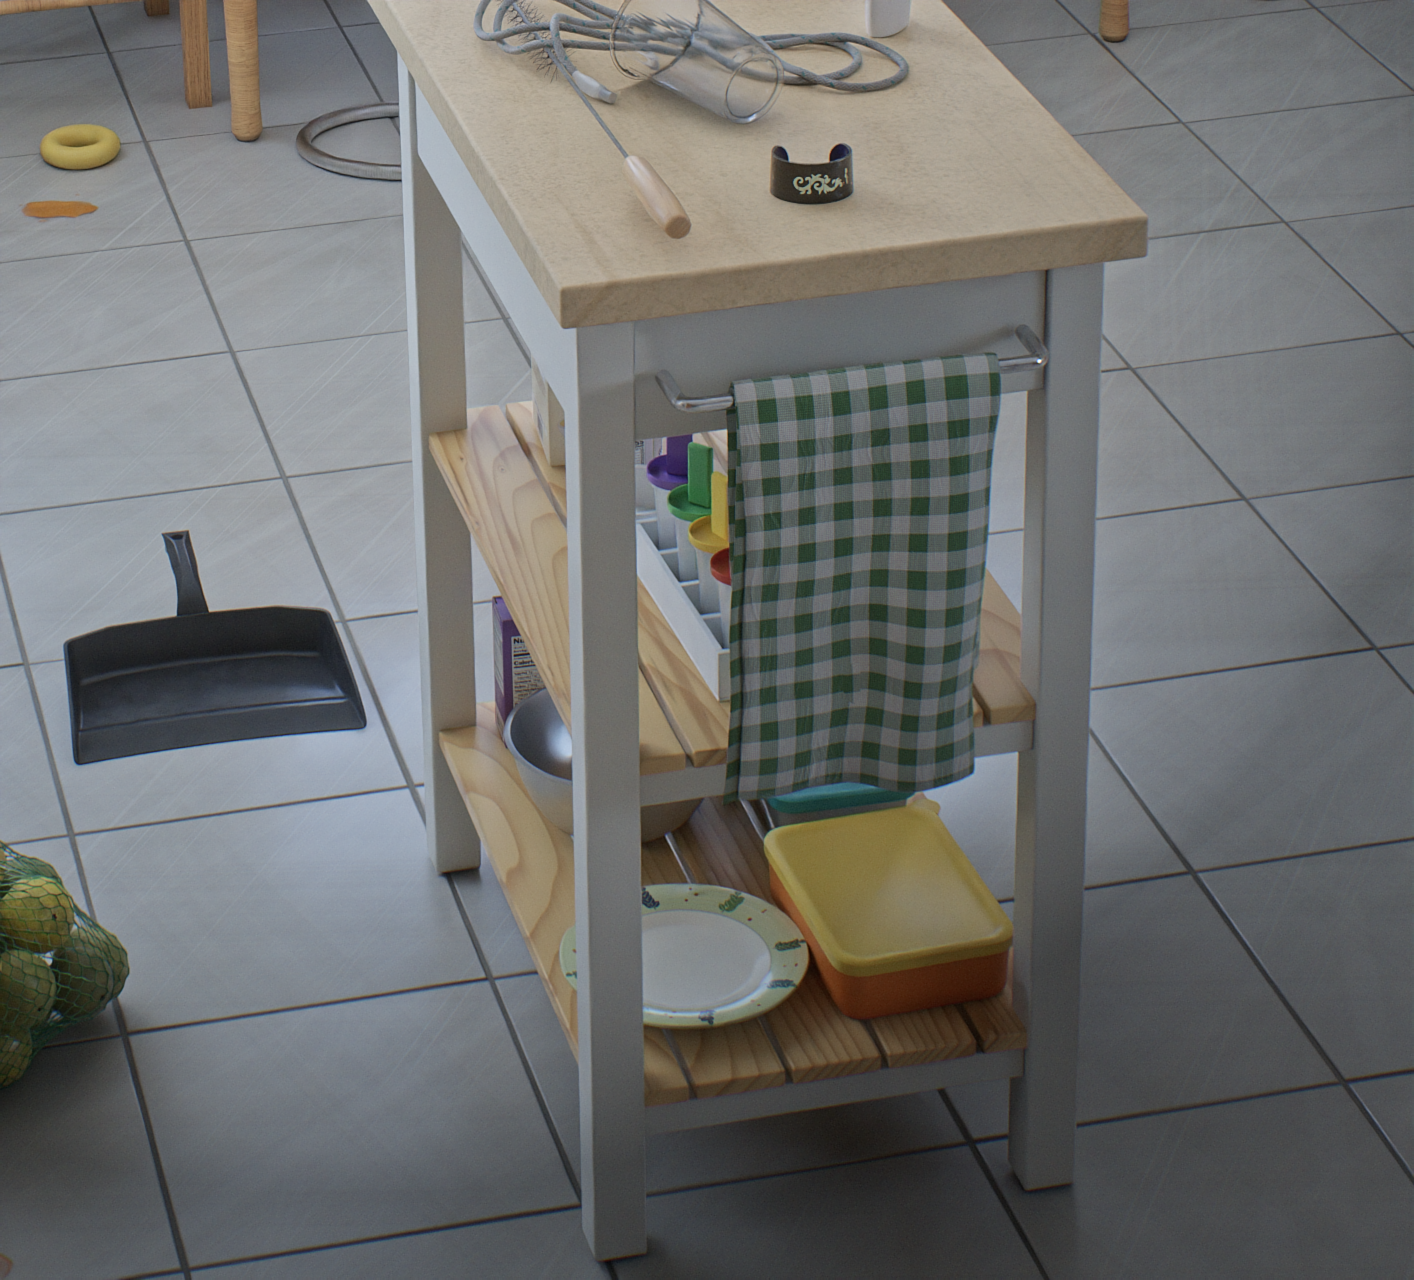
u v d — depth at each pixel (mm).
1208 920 3781
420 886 3881
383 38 5886
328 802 4022
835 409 3034
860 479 3060
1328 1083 3551
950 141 3209
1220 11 5862
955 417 3051
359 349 4952
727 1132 3517
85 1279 3369
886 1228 3391
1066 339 3131
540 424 3682
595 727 3171
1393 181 5295
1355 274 5042
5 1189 3482
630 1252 3360
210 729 4147
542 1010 3691
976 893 3452
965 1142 3494
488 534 3539
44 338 5013
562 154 3214
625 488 3100
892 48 3392
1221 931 3764
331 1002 3716
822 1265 3350
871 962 3363
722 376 3089
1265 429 4674
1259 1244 3354
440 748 3842
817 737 3133
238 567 4466
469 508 3584
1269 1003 3659
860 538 3077
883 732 3133
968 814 3960
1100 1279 3321
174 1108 3577
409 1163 3494
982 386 3052
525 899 3571
